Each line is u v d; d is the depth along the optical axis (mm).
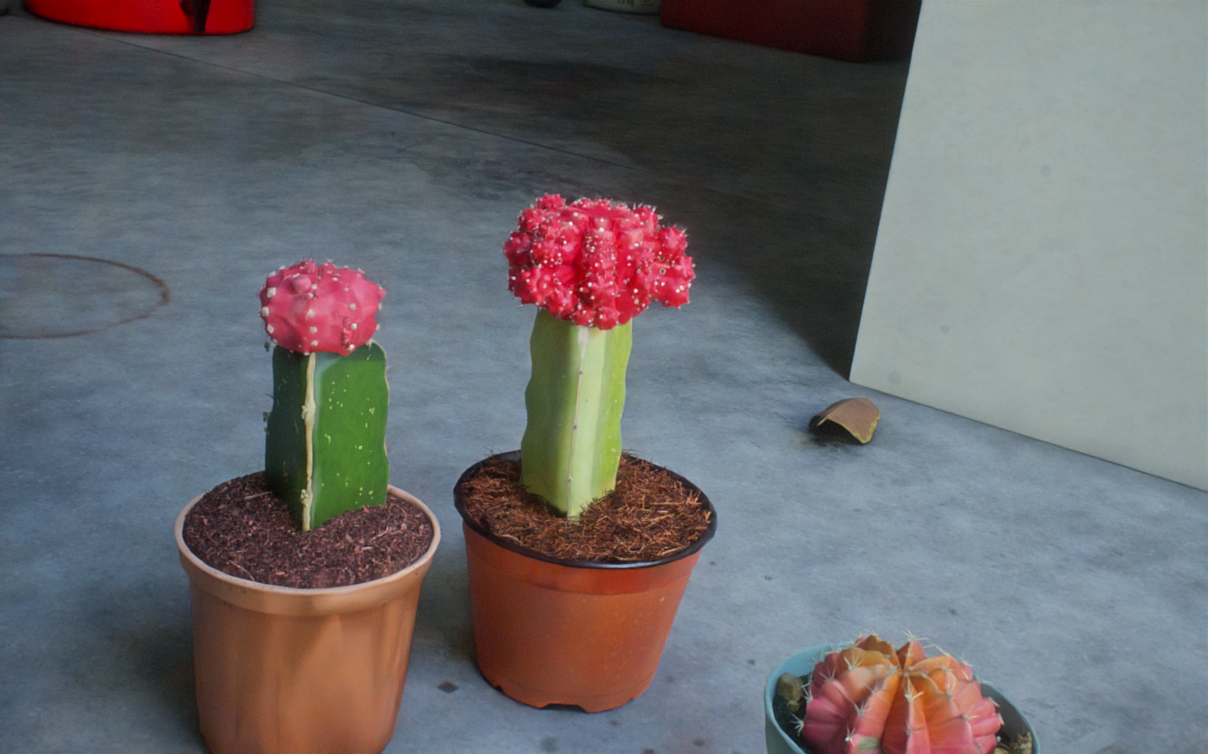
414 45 2223
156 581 577
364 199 1231
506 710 520
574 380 494
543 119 1726
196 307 906
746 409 851
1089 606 657
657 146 1646
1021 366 855
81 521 618
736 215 1349
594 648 507
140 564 589
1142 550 725
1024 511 754
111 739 476
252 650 444
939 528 720
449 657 550
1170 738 557
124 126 1396
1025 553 704
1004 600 653
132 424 722
